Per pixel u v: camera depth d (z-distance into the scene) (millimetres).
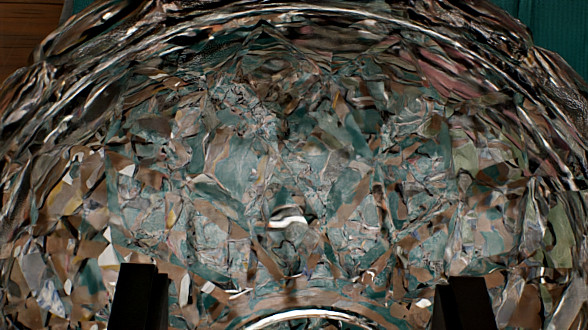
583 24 679
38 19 716
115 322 213
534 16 677
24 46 711
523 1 675
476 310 221
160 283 227
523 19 673
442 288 229
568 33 676
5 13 715
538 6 678
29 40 712
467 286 227
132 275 226
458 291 226
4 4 716
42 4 718
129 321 213
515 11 677
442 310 223
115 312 215
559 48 674
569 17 678
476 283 229
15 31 713
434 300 233
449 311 223
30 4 717
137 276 226
